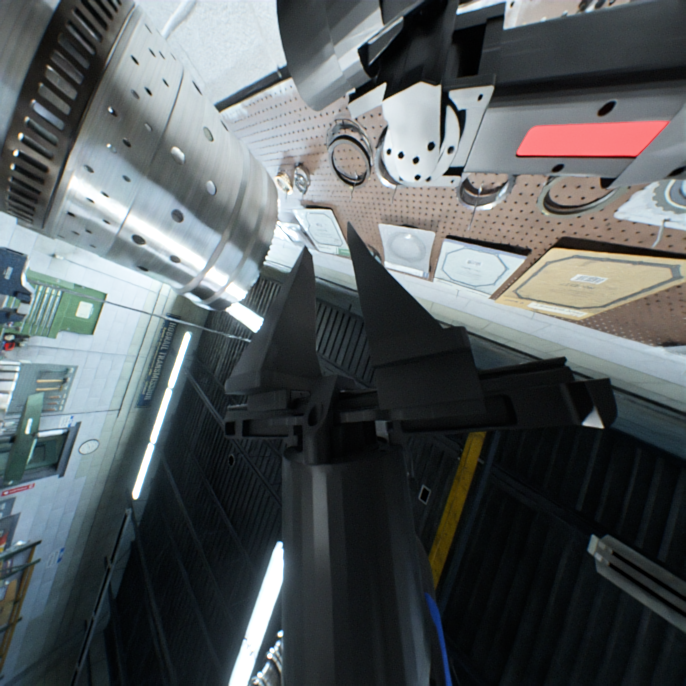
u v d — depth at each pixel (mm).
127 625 4702
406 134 121
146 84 153
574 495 1751
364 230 924
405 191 611
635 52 76
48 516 3629
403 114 112
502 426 53
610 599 1524
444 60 95
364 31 90
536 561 1784
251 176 262
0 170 123
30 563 3301
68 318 3224
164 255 217
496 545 1922
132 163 158
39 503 3475
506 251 609
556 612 1634
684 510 1413
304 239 1270
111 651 4846
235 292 299
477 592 1916
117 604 5177
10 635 3263
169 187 184
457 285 895
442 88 103
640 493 1559
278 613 2870
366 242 1012
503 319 1040
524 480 1917
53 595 3981
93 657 4703
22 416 1610
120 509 4791
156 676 3892
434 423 65
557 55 88
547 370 51
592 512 1674
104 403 3997
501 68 98
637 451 1605
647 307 511
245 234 264
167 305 4592
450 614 1986
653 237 375
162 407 4045
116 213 169
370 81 130
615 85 79
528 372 54
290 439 86
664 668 1315
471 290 867
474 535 2046
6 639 3458
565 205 414
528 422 50
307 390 102
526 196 442
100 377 3835
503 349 1404
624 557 1062
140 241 302
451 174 143
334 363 3270
